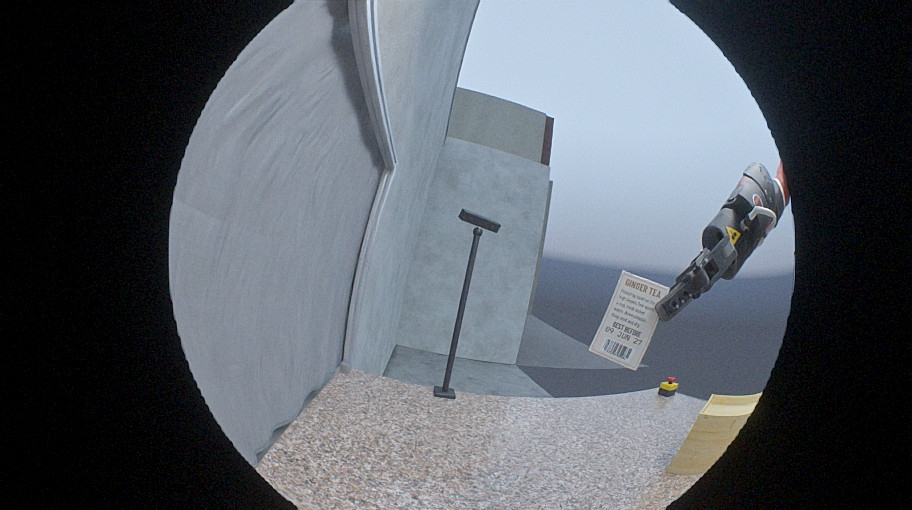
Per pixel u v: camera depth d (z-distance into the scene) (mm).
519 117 4523
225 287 157
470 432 485
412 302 3710
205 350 93
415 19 506
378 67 325
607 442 447
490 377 3060
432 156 2726
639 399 756
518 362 4092
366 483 219
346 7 157
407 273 3394
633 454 360
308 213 344
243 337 187
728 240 152
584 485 277
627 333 210
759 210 121
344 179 474
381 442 355
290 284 319
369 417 434
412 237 2949
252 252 209
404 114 932
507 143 4409
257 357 221
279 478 102
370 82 343
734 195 187
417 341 3667
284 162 236
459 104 4309
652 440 406
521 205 4180
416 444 386
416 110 1126
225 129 98
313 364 452
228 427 72
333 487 170
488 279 3963
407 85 798
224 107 78
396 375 2401
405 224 2032
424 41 718
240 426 113
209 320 113
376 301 1426
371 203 721
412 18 481
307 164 303
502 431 511
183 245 71
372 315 1365
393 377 2322
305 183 313
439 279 3820
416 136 1380
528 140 4502
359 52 263
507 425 547
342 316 648
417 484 260
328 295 509
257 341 226
